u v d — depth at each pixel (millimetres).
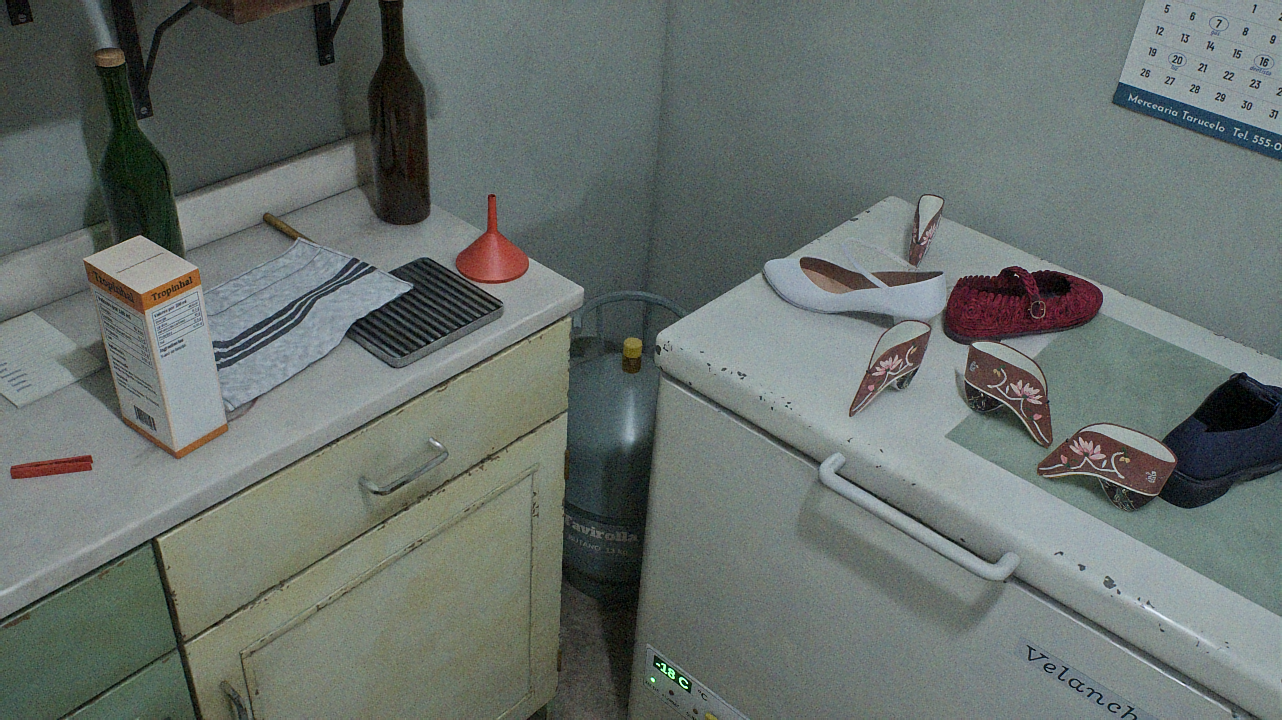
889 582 1373
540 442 1568
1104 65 1574
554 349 1497
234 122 1487
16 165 1301
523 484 1582
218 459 1183
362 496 1338
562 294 1470
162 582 1186
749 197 2098
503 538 1604
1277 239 1516
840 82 1868
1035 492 1270
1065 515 1244
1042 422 1318
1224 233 1559
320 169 1593
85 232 1381
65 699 1135
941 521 1274
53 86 1293
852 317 1526
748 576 1548
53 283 1370
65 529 1091
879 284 1455
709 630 1659
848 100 1872
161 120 1409
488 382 1423
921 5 1719
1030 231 1750
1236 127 1489
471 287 1440
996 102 1702
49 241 1360
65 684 1127
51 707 1126
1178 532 1233
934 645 1366
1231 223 1547
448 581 1548
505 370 1438
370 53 1601
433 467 1353
